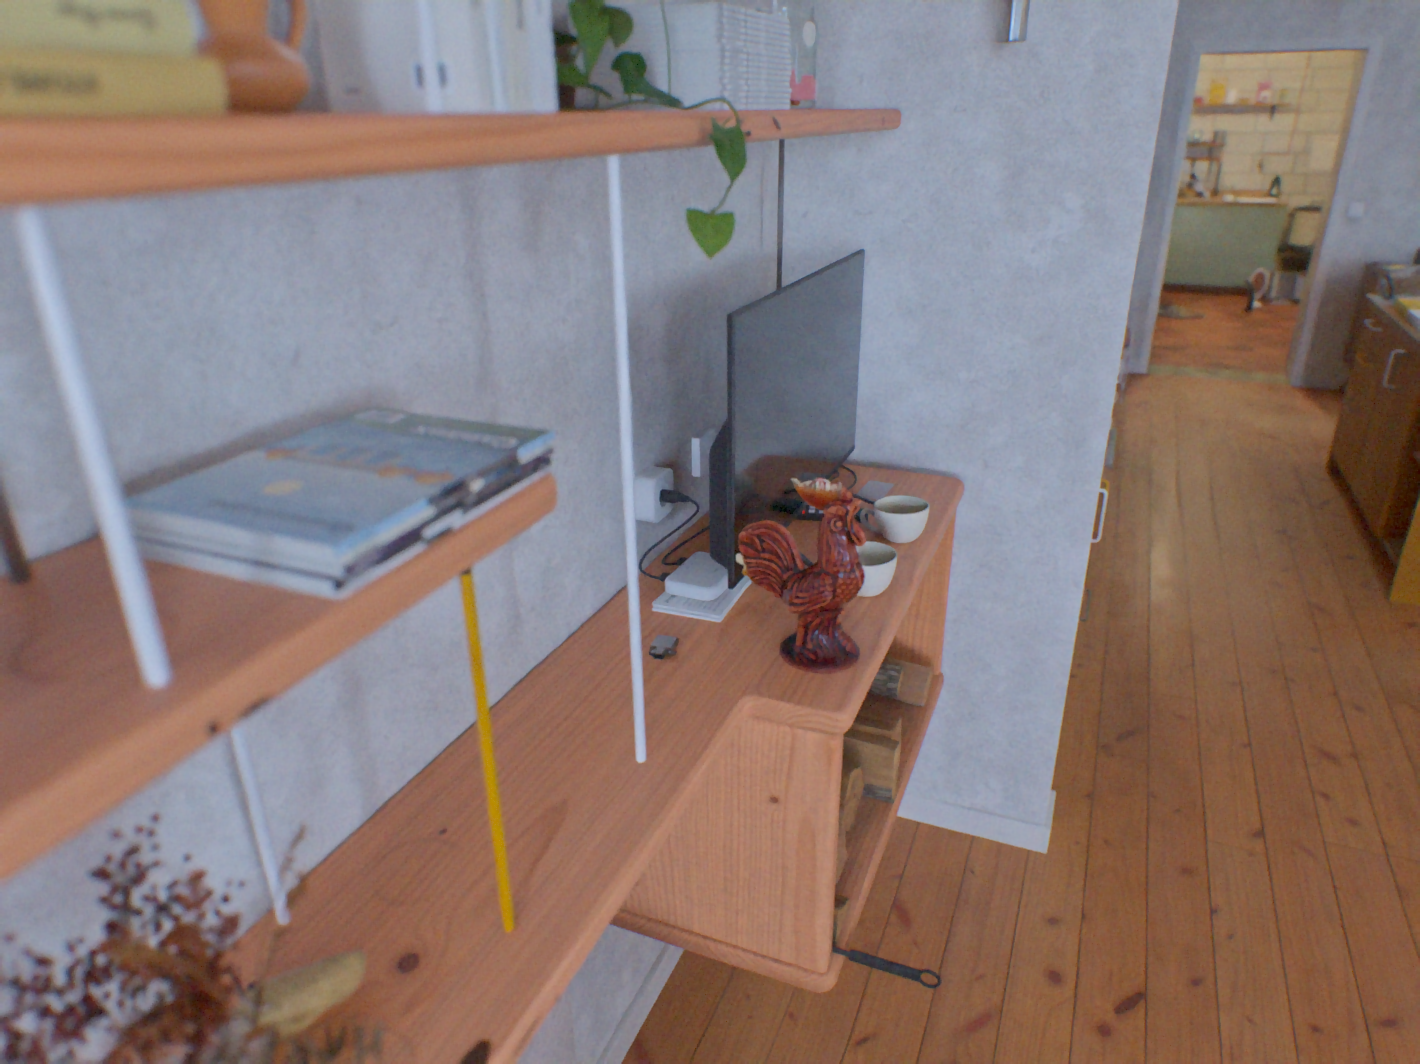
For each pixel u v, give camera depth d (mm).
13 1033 570
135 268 755
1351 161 5954
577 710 1305
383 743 1120
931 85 1917
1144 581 3866
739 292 1949
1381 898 2312
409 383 1070
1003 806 2473
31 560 713
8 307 673
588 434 1460
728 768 1404
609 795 1142
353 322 978
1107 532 4313
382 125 609
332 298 947
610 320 1472
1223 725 2963
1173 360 7211
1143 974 2117
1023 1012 2031
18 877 739
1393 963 2137
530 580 1368
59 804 474
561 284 1329
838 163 2041
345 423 892
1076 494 2106
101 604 644
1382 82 5767
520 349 1260
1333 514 4478
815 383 1764
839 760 1334
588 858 1046
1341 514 4477
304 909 983
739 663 1411
